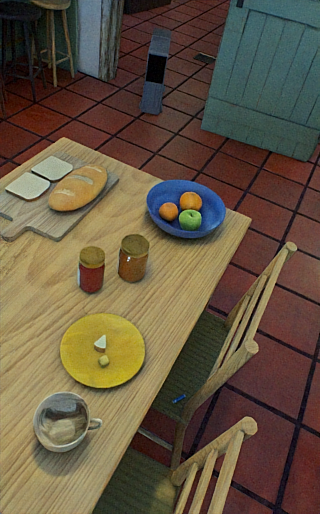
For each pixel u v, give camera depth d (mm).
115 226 1300
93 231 1268
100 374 939
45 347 974
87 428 791
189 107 3608
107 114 3296
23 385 903
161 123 3334
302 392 1854
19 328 998
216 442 863
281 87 2946
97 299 1094
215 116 3245
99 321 1029
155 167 2892
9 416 853
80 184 1265
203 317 1495
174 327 1071
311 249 2548
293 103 2992
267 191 2907
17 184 1314
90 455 826
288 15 2632
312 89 2889
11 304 1041
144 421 1651
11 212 1240
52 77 3587
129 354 985
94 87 3583
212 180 2893
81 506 763
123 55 4176
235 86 3044
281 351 1989
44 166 1400
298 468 1620
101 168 1359
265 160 3201
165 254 1249
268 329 2068
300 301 2233
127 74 3872
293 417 1764
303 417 1772
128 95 3581
